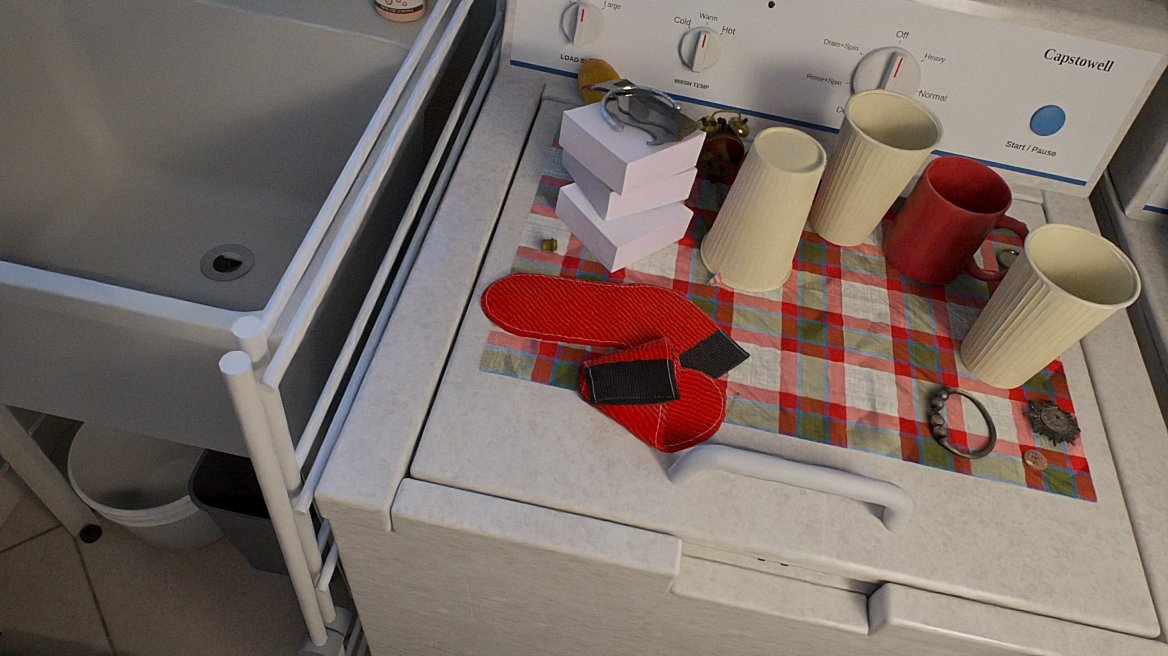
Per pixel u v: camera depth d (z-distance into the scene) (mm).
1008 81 840
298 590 690
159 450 1479
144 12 1042
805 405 670
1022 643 566
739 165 804
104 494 1350
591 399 625
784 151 667
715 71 873
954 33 820
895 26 824
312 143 1158
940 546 605
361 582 706
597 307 701
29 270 723
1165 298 812
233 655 1328
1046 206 885
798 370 692
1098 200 941
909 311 753
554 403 641
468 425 618
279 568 1383
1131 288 618
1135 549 626
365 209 536
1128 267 630
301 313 472
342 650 937
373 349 667
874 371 703
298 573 659
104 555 1402
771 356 698
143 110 1165
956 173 766
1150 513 648
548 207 779
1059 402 707
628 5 846
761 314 728
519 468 601
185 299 1125
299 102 1107
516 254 735
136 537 1428
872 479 579
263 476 517
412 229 1151
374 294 702
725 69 871
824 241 799
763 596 594
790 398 672
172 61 1092
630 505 594
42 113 1100
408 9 1022
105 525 1434
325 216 522
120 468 1412
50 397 946
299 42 1036
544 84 911
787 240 704
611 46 872
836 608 596
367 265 955
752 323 719
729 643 665
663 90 892
